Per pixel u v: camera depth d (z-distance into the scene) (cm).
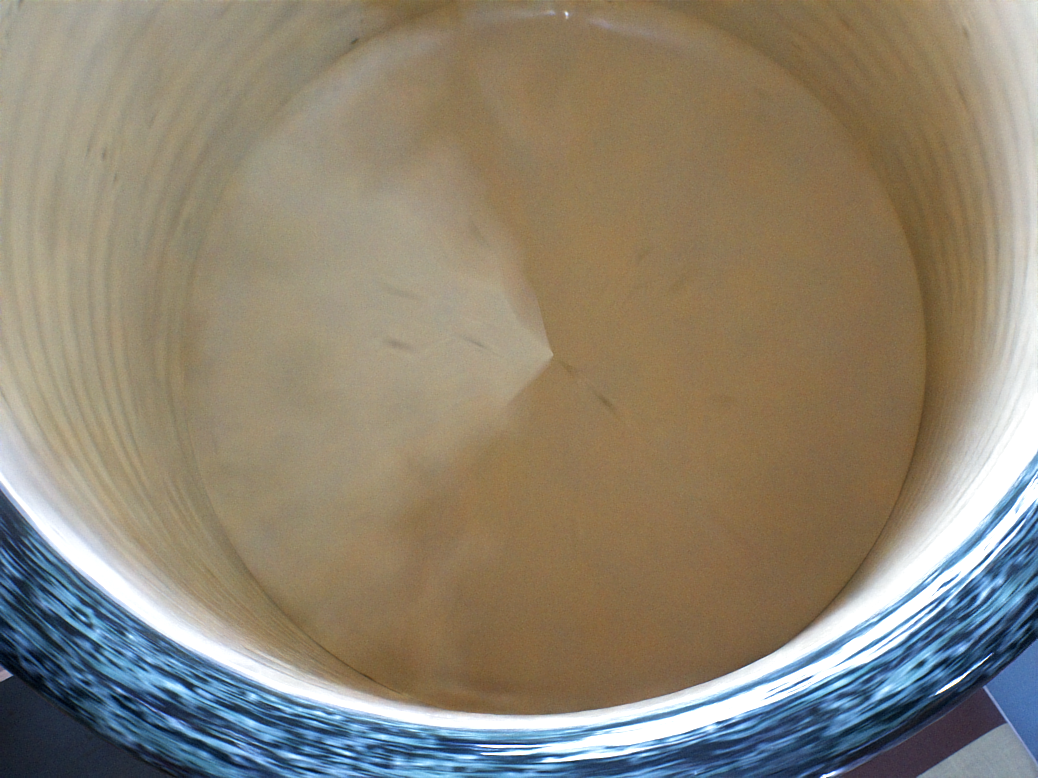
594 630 20.6
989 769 74.2
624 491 20.7
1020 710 79.6
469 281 20.9
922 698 11.9
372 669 20.4
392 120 21.1
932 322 20.1
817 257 20.9
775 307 20.9
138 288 18.7
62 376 15.6
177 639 12.2
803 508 20.7
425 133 21.1
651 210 21.0
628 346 20.8
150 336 19.2
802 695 11.9
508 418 20.8
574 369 20.8
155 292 19.3
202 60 18.3
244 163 20.8
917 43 17.4
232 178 20.8
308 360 20.8
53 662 11.9
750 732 11.9
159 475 18.1
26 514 12.2
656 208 21.0
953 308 18.9
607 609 20.6
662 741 11.9
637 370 20.8
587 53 21.1
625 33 21.1
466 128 21.1
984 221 17.2
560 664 20.5
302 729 11.9
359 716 12.0
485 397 20.8
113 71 16.6
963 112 17.1
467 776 11.9
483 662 20.5
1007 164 16.1
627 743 11.9
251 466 20.7
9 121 14.7
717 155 21.0
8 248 14.8
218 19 18.0
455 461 20.7
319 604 20.6
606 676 20.5
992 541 12.0
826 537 20.7
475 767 11.9
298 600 20.6
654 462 20.7
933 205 19.1
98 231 17.3
